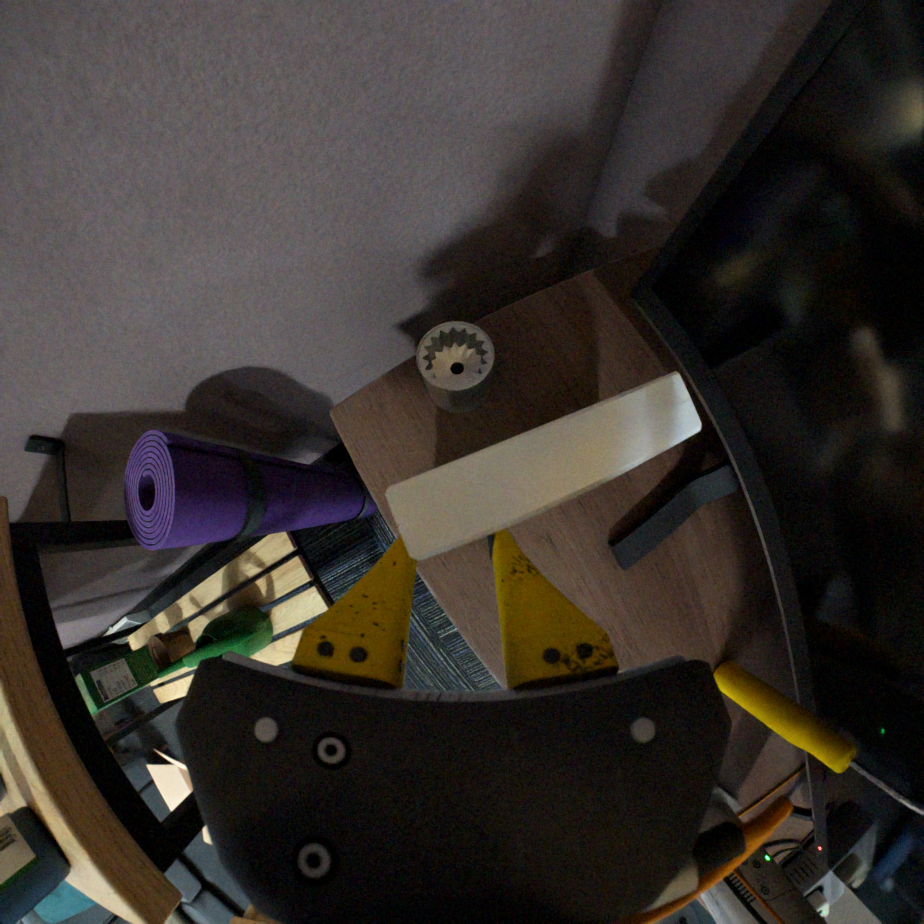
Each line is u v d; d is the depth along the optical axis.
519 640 0.069
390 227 0.246
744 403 0.119
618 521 0.204
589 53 0.104
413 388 0.223
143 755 0.469
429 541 0.090
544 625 0.072
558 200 0.306
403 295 0.365
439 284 0.382
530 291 0.530
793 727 0.076
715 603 0.188
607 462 0.091
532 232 0.358
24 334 0.065
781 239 0.055
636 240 0.313
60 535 0.112
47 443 0.122
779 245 0.058
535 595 0.083
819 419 0.075
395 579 0.088
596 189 0.302
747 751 0.149
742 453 0.135
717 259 0.089
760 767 0.140
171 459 0.173
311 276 0.248
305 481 0.411
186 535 0.186
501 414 0.218
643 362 0.220
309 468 0.447
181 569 0.666
